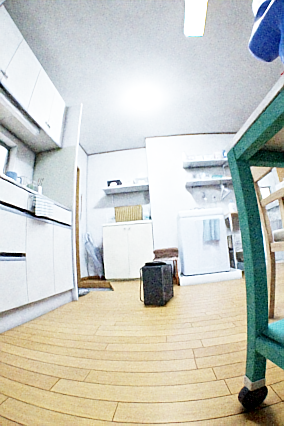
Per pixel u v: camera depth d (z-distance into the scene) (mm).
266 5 318
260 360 297
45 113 1553
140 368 535
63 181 1824
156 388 420
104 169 3577
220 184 2999
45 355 588
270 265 837
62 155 1888
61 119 1886
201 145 3163
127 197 3425
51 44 1351
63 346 687
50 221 1359
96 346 709
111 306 1392
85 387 420
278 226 3206
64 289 1440
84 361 576
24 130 1510
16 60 1030
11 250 910
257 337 307
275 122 249
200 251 2249
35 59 1272
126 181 3172
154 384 440
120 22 1250
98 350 672
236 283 1804
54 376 457
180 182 3062
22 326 863
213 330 791
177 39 1463
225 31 1320
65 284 1470
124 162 3568
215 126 2992
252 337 317
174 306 1291
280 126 258
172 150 3187
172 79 2014
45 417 271
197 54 1640
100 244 3301
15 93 1099
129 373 506
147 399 373
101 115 2590
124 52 1601
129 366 550
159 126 2975
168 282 1517
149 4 1085
